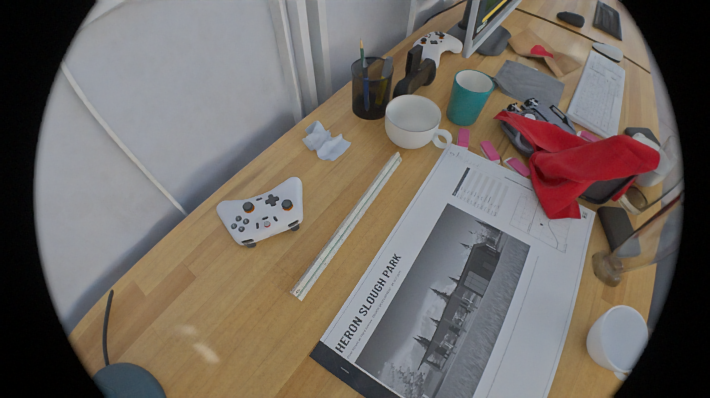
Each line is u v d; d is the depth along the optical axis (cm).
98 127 32.9
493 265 43.4
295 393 34.1
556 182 48.8
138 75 35.8
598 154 41.3
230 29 43.9
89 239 38.6
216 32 42.2
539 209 48.9
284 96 63.1
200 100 46.4
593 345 33.2
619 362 32.8
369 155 56.1
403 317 39.2
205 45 41.8
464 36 80.9
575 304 40.0
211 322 38.7
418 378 34.9
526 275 42.4
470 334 37.9
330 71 67.7
